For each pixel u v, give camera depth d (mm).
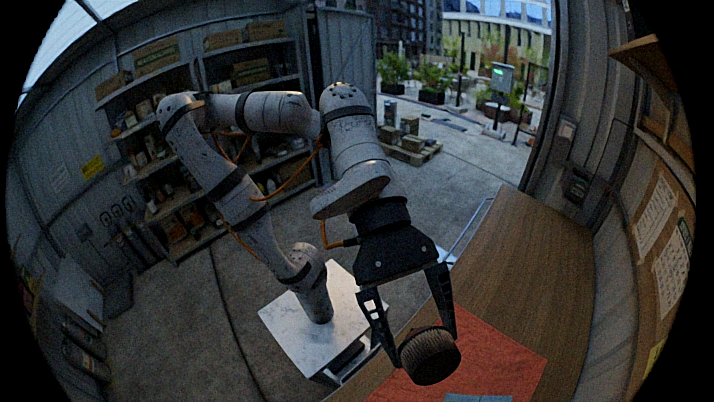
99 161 1036
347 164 252
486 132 3910
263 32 1433
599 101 430
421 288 1491
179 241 1802
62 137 556
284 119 299
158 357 903
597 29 235
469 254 661
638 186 279
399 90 7146
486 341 416
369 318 189
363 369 412
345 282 752
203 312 1325
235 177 350
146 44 965
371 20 2113
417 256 215
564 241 618
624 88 263
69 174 740
